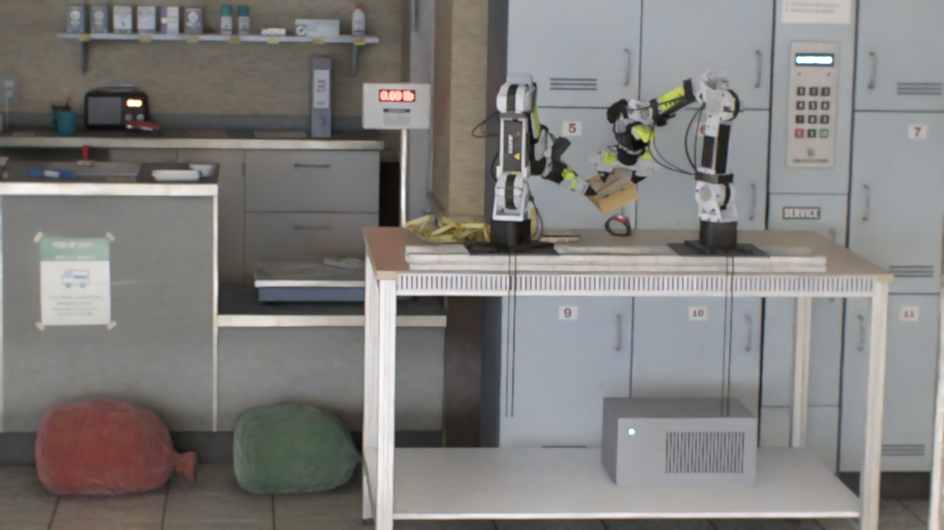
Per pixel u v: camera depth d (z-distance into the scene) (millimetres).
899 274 6865
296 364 7257
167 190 7087
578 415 6825
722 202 5764
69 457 6781
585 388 6815
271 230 9013
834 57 6742
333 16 9359
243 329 7223
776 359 6865
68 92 9293
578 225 6741
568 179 5984
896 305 6878
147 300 7178
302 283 7343
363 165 9013
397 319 7221
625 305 6790
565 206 6729
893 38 6757
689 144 6740
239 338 7226
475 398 7299
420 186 8834
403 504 5875
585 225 6743
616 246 5867
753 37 6712
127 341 7190
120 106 9182
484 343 7177
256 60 9353
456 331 7261
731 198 5784
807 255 5764
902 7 6746
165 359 7211
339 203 9025
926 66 6780
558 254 5657
